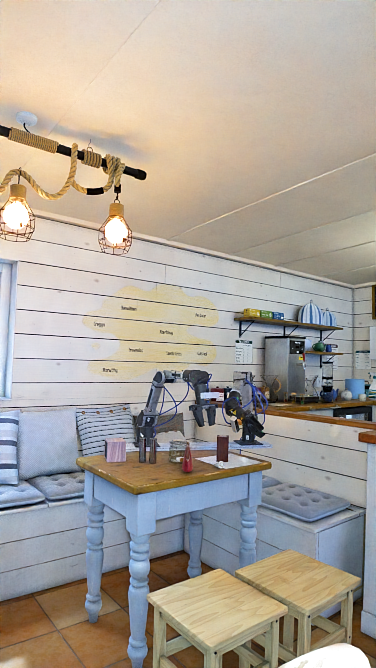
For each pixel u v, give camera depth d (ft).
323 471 7.992
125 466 6.046
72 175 5.653
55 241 9.057
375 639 5.903
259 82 4.793
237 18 3.876
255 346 12.675
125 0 3.679
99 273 9.685
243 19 3.886
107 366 9.694
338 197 7.985
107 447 6.294
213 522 8.177
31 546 6.996
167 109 5.338
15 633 5.859
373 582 6.049
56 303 9.020
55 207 8.624
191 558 7.441
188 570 7.433
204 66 4.544
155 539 8.494
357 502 7.390
